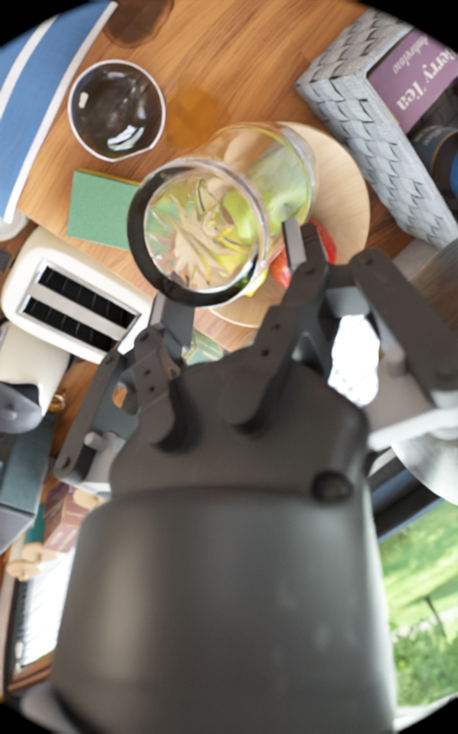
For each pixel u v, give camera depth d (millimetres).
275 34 284
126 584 54
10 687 736
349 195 364
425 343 80
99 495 132
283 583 52
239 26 275
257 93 315
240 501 60
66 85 278
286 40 289
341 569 58
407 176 295
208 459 94
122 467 109
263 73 305
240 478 86
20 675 749
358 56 228
